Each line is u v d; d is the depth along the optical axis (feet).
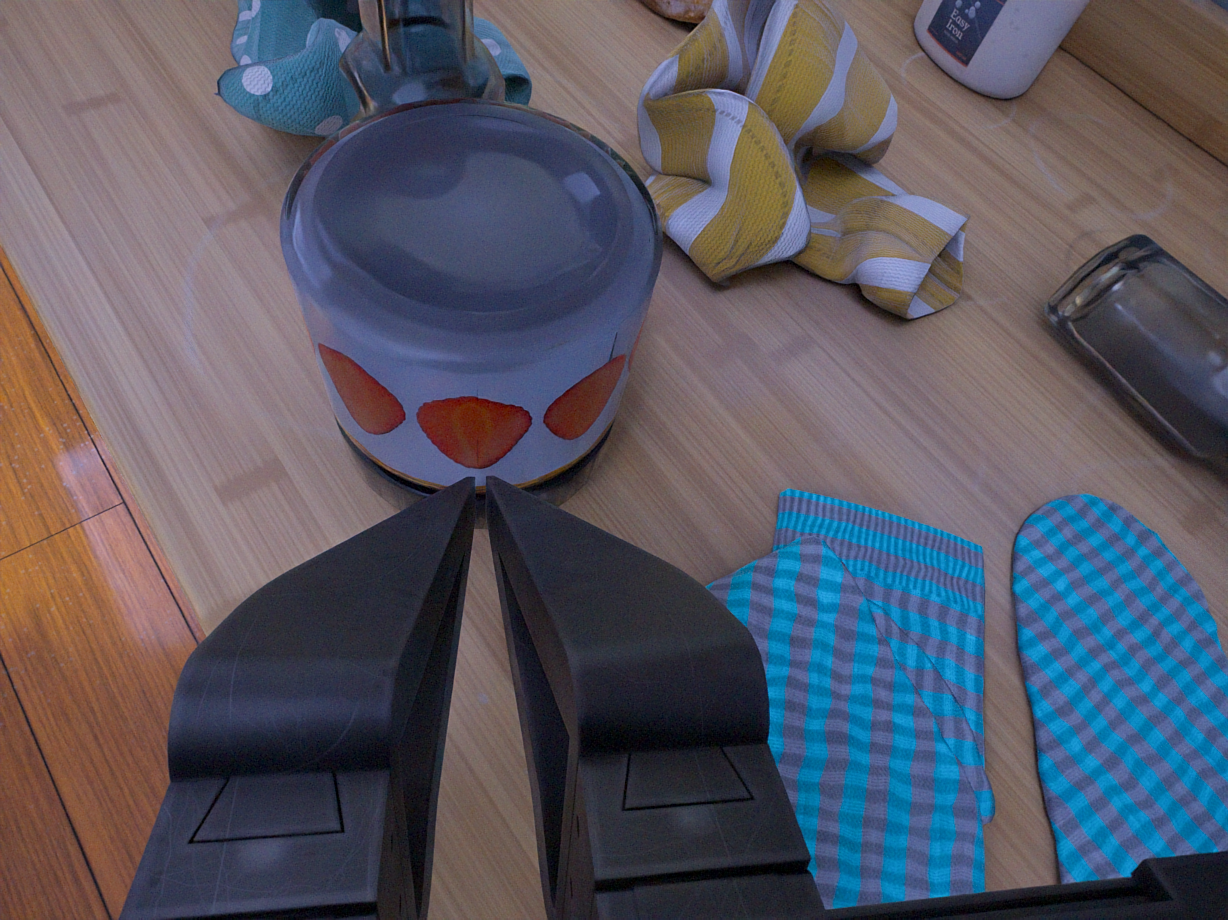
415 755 0.337
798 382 0.873
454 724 0.645
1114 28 1.231
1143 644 0.755
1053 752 0.688
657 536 0.755
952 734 0.664
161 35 1.009
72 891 2.739
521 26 1.126
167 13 1.032
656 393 0.838
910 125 1.141
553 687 0.272
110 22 1.007
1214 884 0.221
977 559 0.776
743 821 0.222
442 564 0.327
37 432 3.558
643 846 0.213
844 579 0.674
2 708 2.988
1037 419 0.897
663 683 0.238
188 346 0.785
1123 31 1.224
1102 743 0.698
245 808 0.213
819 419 0.852
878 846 0.620
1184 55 1.176
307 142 0.950
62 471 3.484
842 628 0.665
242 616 0.254
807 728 0.638
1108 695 0.724
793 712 0.641
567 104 1.054
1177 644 0.760
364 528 0.717
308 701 0.222
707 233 0.866
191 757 0.216
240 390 0.769
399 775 0.244
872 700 0.652
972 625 0.739
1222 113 1.173
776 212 0.833
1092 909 0.212
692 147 0.861
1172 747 0.704
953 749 0.658
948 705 0.677
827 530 0.767
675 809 0.223
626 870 0.207
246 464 0.732
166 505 0.701
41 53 0.962
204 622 0.657
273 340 0.803
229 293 0.824
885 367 0.902
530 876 0.598
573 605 0.275
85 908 2.720
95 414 0.736
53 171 0.872
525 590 0.326
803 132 0.876
